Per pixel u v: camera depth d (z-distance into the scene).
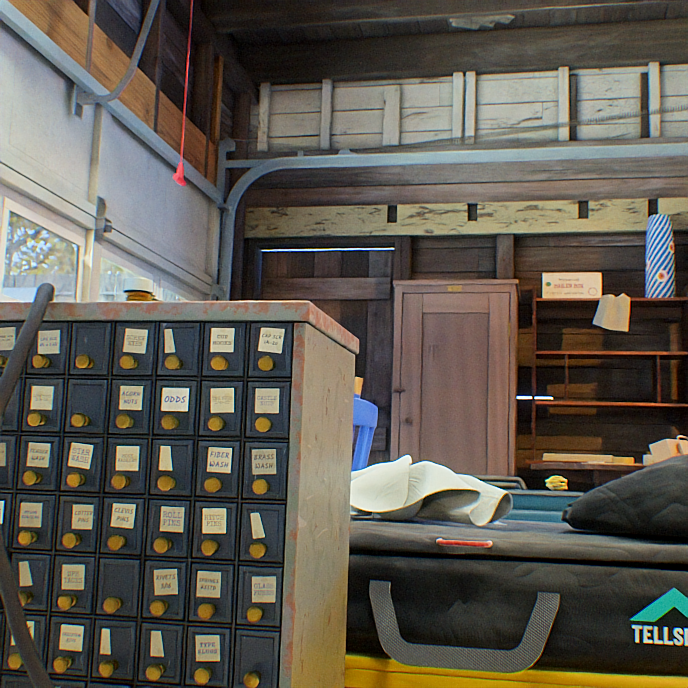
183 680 0.887
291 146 5.952
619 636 1.095
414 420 4.930
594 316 5.312
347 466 1.111
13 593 0.826
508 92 5.720
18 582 0.935
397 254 5.609
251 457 0.905
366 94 5.902
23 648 0.824
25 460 0.952
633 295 5.399
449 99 5.789
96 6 4.068
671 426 5.255
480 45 5.643
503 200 5.529
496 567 1.139
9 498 0.948
